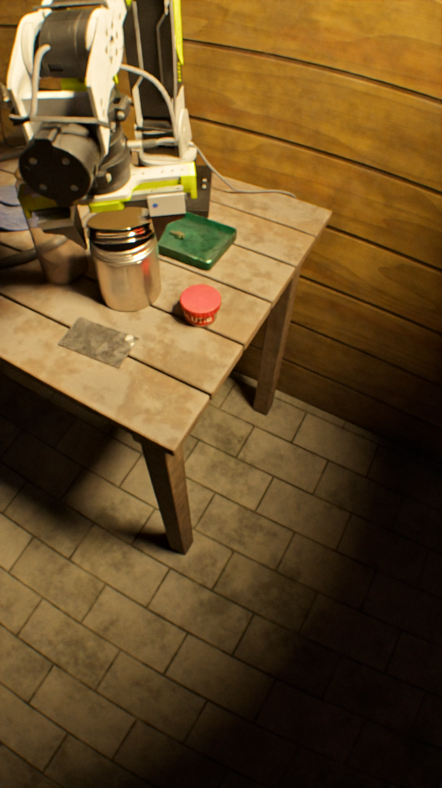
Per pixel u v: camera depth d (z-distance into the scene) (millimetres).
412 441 1152
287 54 610
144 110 598
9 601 928
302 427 1216
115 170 413
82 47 296
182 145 648
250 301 619
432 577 987
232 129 755
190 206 716
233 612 943
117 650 885
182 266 657
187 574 989
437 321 845
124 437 1183
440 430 1066
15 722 778
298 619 936
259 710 823
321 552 1025
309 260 896
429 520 1069
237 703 831
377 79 578
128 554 1010
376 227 766
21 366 547
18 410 1217
